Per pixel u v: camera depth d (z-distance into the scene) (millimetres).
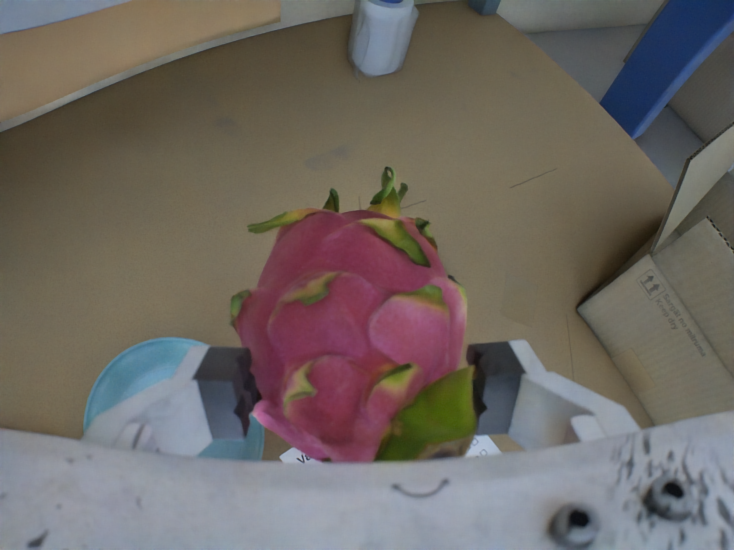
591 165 518
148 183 408
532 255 434
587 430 68
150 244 379
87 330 332
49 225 370
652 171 543
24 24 180
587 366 386
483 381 91
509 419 94
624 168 530
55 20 187
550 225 457
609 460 52
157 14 246
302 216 148
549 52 821
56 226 371
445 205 446
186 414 85
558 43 853
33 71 222
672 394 330
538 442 87
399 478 53
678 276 279
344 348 100
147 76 482
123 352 305
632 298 339
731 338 248
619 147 550
